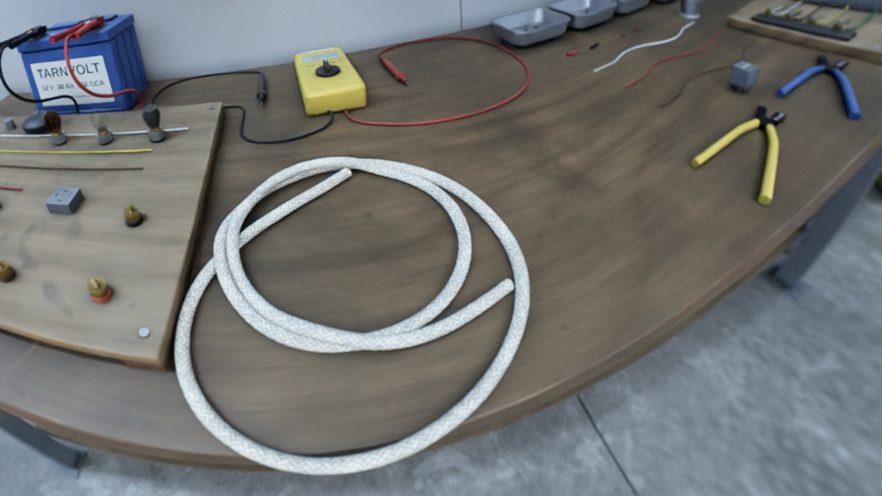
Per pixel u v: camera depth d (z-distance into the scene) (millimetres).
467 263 183
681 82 206
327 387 134
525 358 93
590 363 63
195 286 233
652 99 222
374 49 681
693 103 167
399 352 142
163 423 123
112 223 306
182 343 181
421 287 187
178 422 123
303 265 244
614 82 295
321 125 459
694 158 116
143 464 403
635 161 173
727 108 123
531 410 220
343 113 475
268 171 387
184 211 312
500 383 87
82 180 387
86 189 368
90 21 605
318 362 154
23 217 321
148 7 749
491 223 209
